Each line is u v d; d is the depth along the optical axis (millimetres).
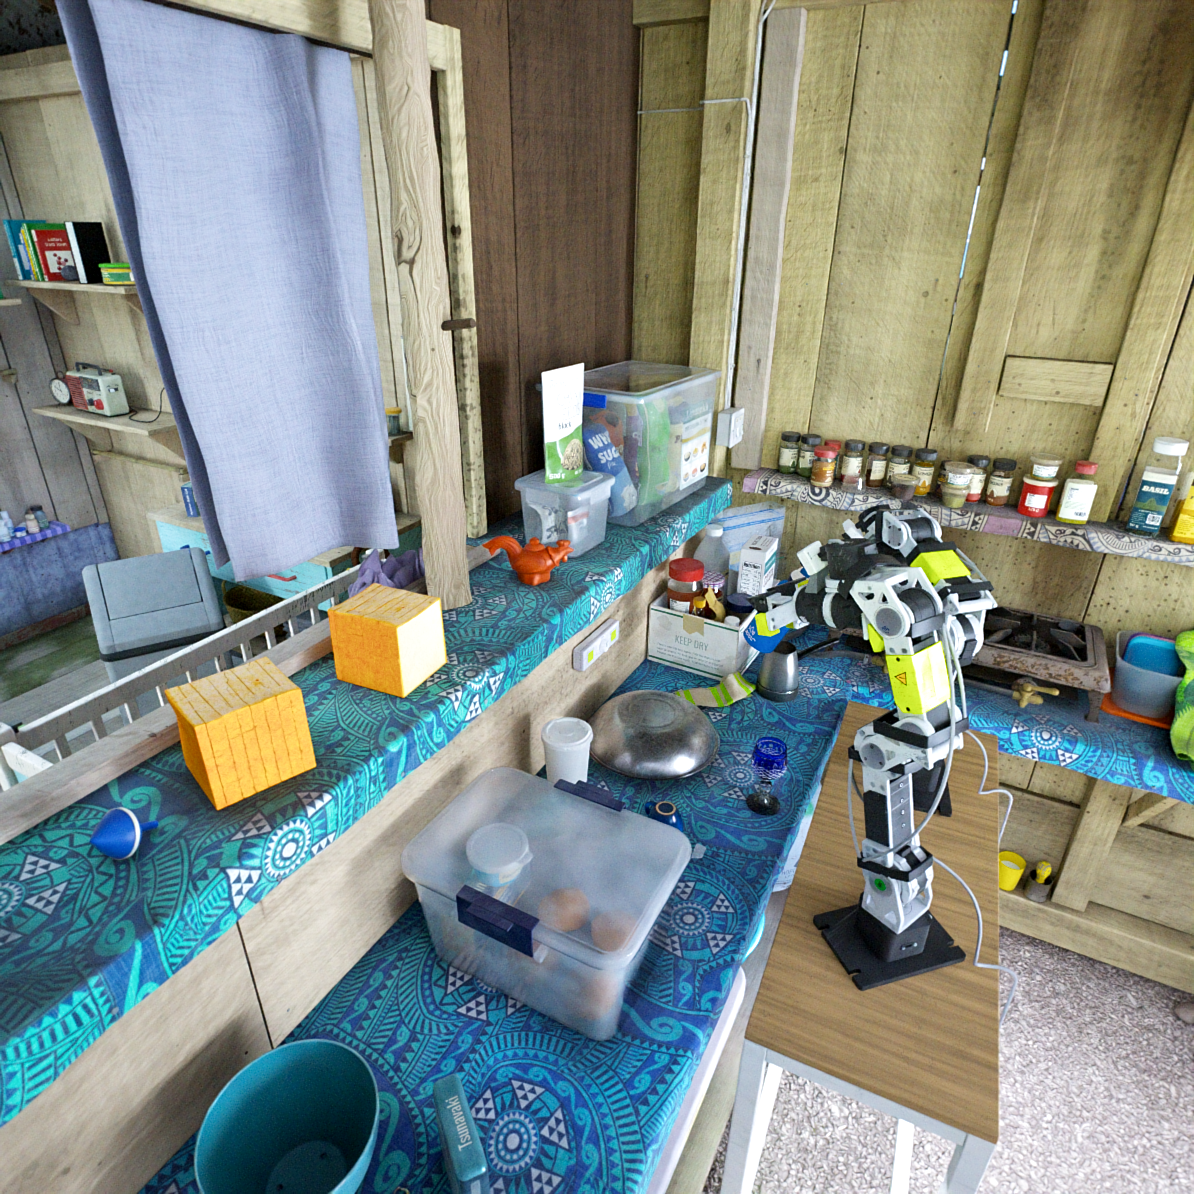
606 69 1744
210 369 1092
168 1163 865
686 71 1829
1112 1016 1944
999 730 1666
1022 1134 1686
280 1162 862
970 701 1738
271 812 876
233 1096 835
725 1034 1477
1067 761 1619
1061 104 1497
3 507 3425
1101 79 1485
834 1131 1690
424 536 1296
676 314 2068
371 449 1246
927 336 1802
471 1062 975
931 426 1873
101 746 1045
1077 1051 1858
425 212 1070
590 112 1723
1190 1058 1845
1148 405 1648
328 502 1313
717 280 1881
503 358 1635
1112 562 1797
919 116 1647
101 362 3394
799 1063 984
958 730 972
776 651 1771
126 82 916
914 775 1417
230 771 872
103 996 691
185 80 975
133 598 2369
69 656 3507
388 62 995
